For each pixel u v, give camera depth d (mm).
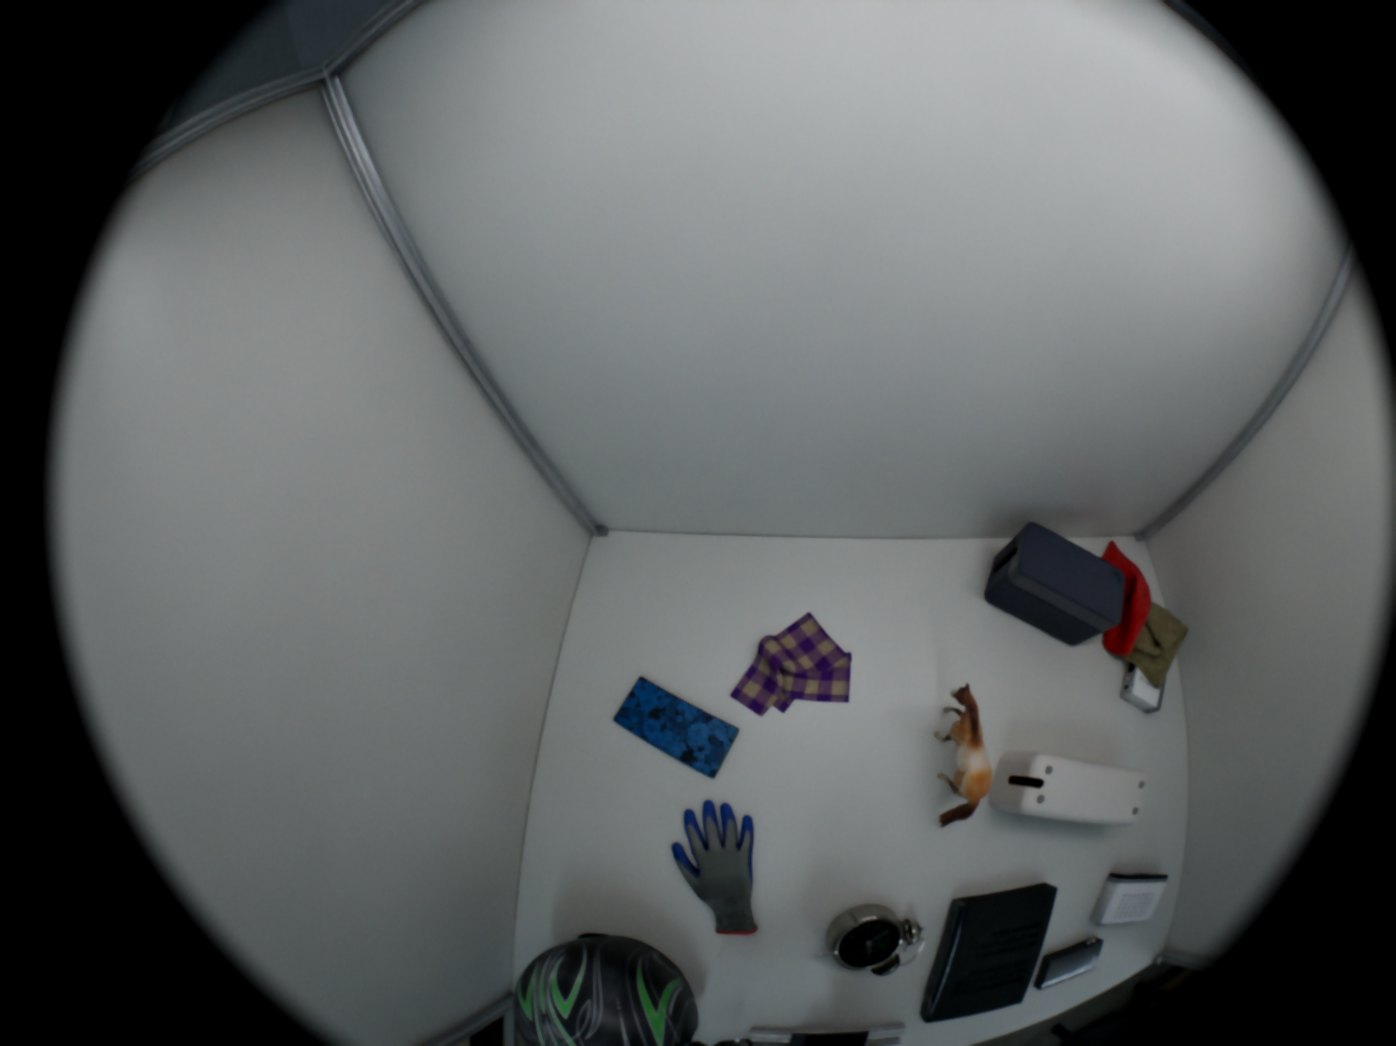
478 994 188
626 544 805
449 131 196
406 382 345
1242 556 294
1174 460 404
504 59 149
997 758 461
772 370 435
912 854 402
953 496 594
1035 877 308
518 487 576
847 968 272
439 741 360
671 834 476
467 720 420
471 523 470
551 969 221
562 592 706
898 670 587
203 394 110
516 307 379
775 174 251
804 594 694
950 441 489
